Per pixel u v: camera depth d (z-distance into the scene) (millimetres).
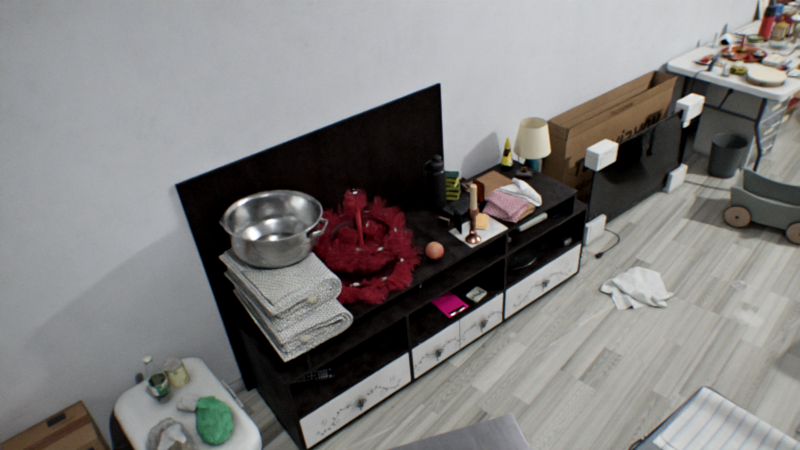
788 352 2839
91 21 1825
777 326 2974
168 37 1982
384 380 2674
